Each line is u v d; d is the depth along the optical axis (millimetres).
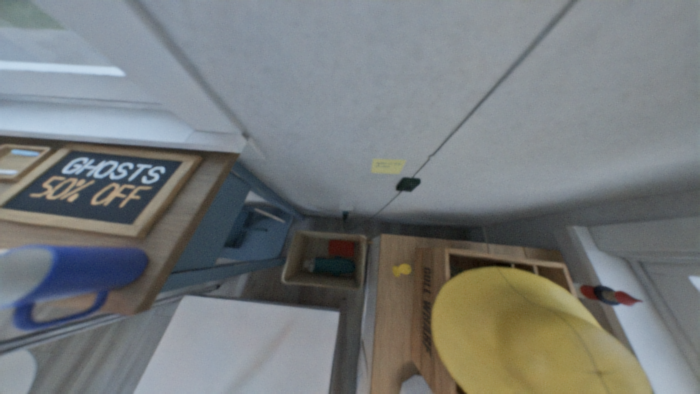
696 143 264
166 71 216
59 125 339
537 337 254
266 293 914
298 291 919
